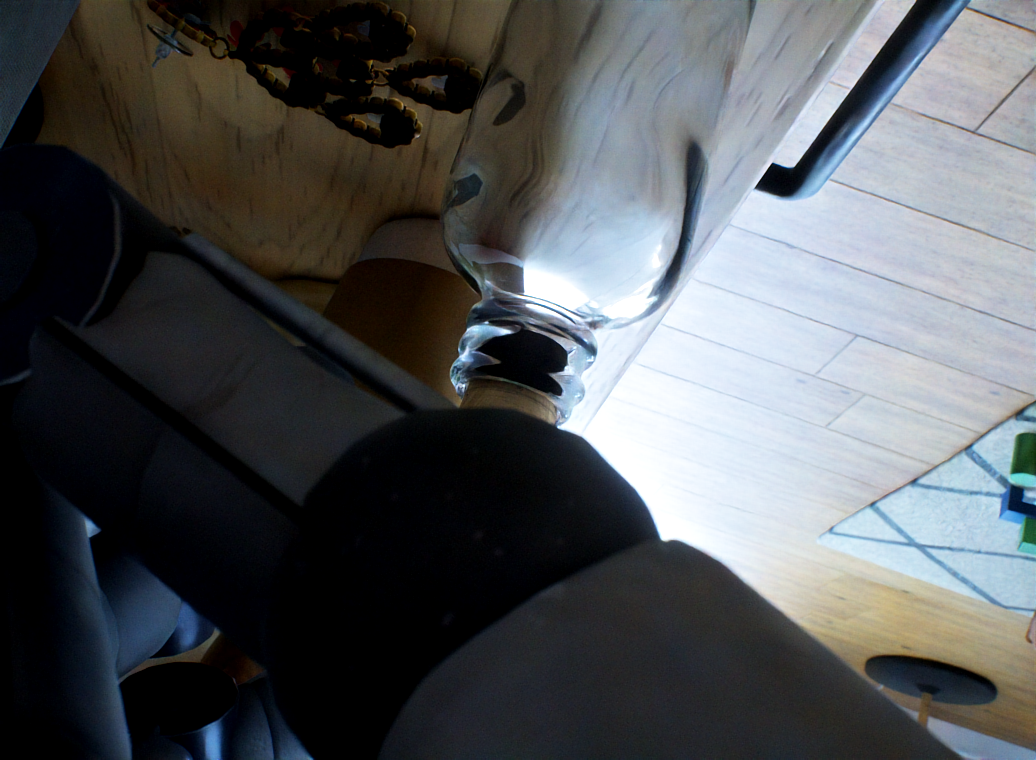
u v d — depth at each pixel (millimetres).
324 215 349
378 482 61
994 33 1052
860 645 2732
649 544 61
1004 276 1358
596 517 61
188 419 68
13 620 70
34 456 74
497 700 53
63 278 74
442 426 64
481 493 60
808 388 1723
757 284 1518
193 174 350
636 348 367
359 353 75
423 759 54
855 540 2153
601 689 52
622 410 1970
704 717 51
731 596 59
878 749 52
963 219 1289
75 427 70
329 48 265
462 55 267
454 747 53
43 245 75
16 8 213
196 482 66
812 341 1604
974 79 1106
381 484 61
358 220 346
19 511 83
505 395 178
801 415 1804
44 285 74
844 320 1535
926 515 1967
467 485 60
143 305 74
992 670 2621
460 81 267
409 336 309
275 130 316
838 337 1576
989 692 2703
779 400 1781
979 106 1135
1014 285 1367
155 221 81
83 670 71
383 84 273
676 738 50
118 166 358
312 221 354
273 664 63
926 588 2295
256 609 65
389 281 318
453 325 314
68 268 74
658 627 55
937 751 54
